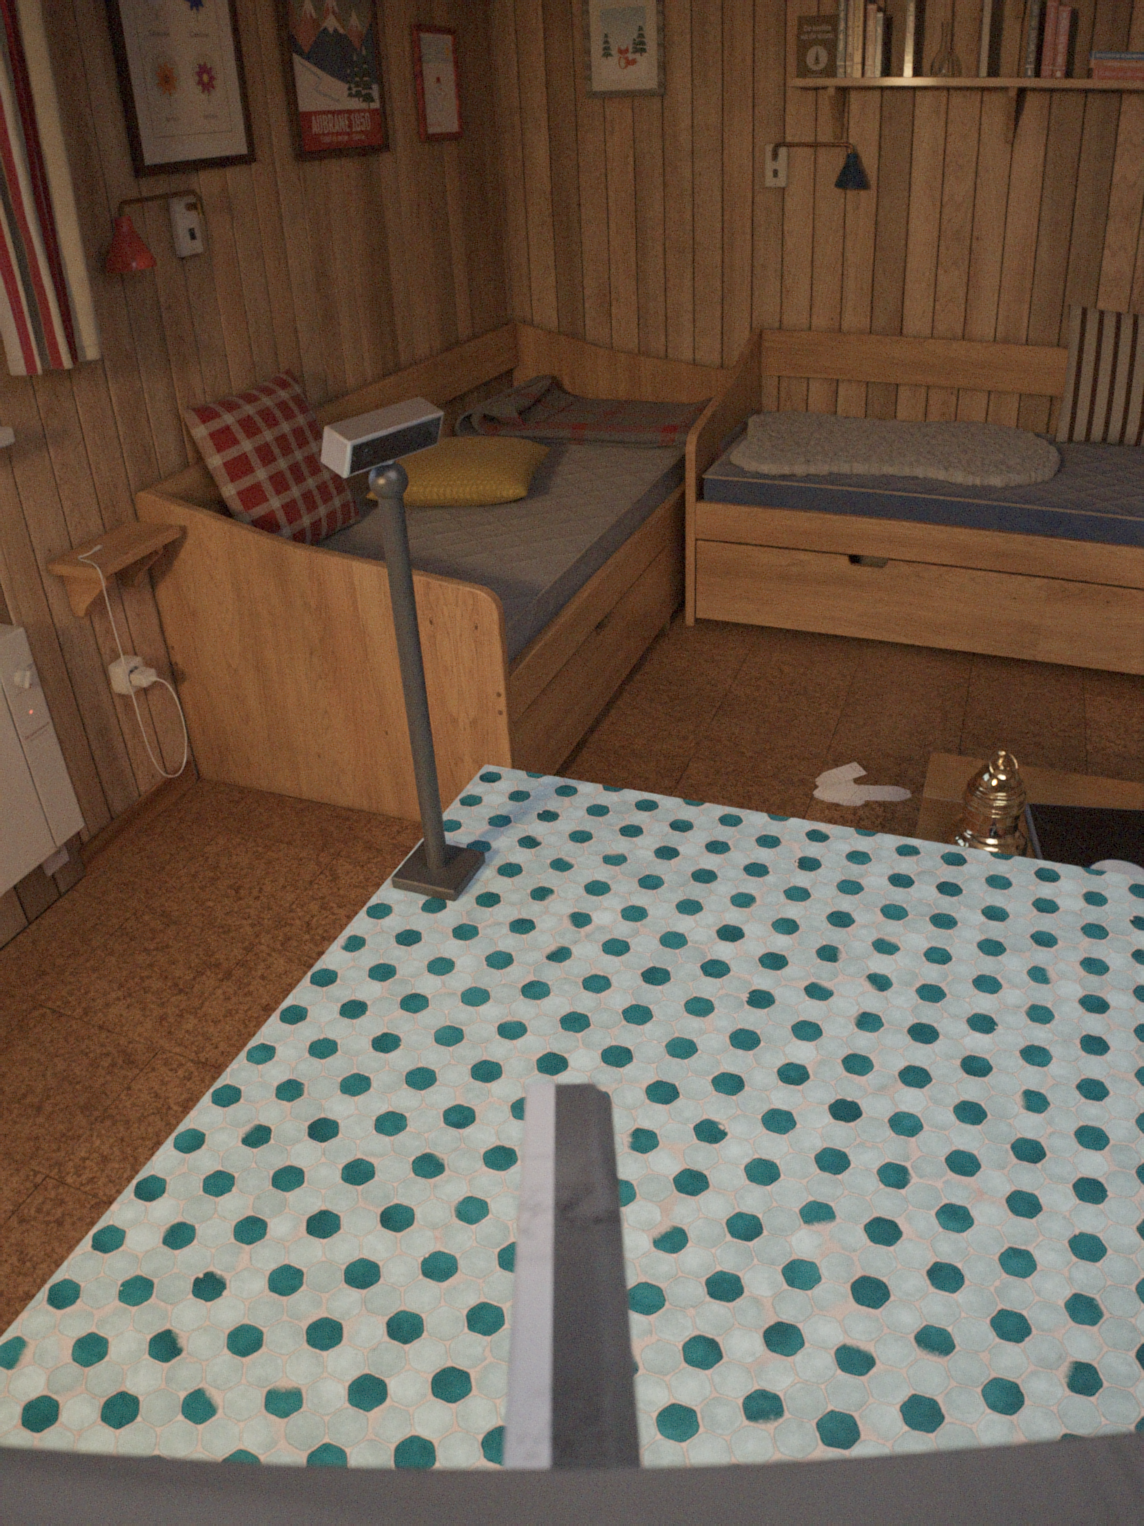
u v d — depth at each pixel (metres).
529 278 3.708
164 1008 1.924
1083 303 3.105
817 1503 0.051
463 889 0.912
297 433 2.503
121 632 2.279
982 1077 0.709
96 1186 1.583
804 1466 0.053
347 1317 0.582
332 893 2.200
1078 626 2.783
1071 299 3.112
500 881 0.924
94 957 2.049
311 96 2.521
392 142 2.909
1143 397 3.004
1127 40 2.717
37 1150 1.642
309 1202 0.651
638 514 2.886
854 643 3.069
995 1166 0.646
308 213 2.624
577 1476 0.053
